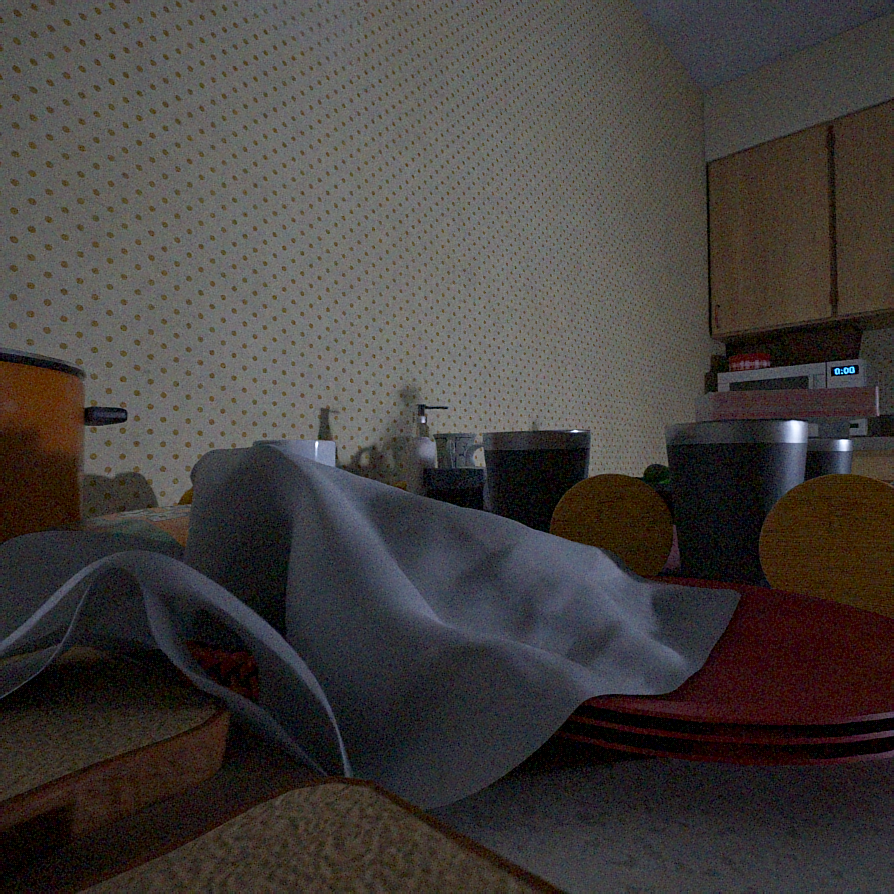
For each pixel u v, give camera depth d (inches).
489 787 6.70
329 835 3.94
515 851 5.60
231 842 3.87
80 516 20.82
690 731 6.34
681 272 90.71
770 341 102.18
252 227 37.97
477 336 54.33
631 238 78.27
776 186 91.80
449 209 51.91
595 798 6.47
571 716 6.43
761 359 91.25
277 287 39.20
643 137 81.76
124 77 32.52
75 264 30.56
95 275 31.23
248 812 4.20
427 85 50.23
